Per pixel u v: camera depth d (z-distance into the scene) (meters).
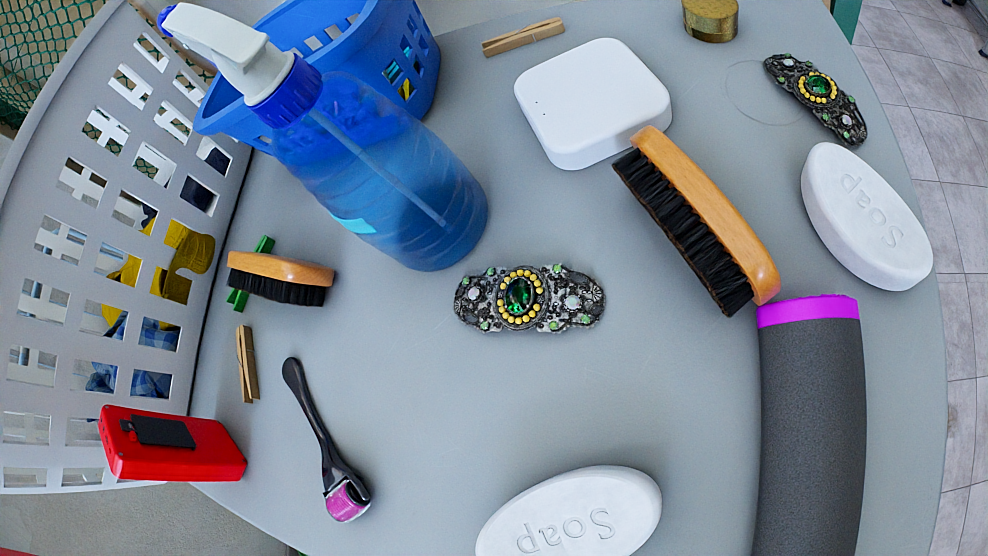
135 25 0.247
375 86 0.264
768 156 0.201
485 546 0.175
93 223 0.244
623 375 0.205
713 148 0.218
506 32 0.320
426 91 0.307
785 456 0.143
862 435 0.129
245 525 1.107
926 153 0.786
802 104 0.198
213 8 0.367
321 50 0.220
